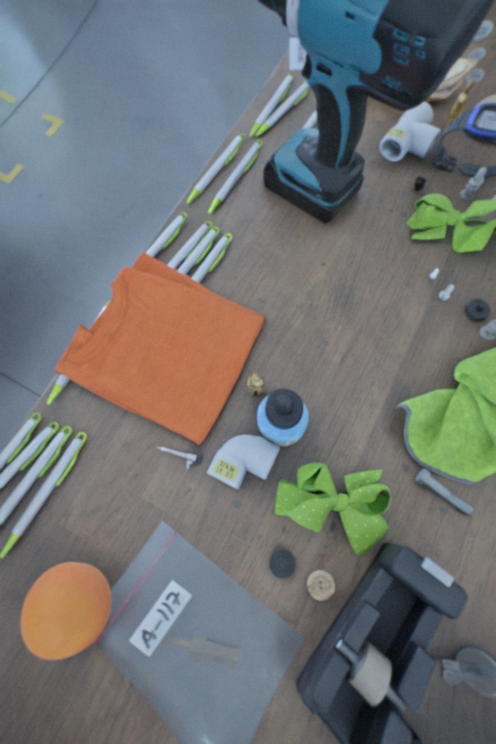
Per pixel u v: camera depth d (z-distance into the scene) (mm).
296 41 629
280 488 382
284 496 386
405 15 301
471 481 395
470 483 396
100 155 1813
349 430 422
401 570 321
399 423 422
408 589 352
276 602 373
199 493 409
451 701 345
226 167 551
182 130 1837
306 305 474
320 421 427
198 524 399
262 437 425
